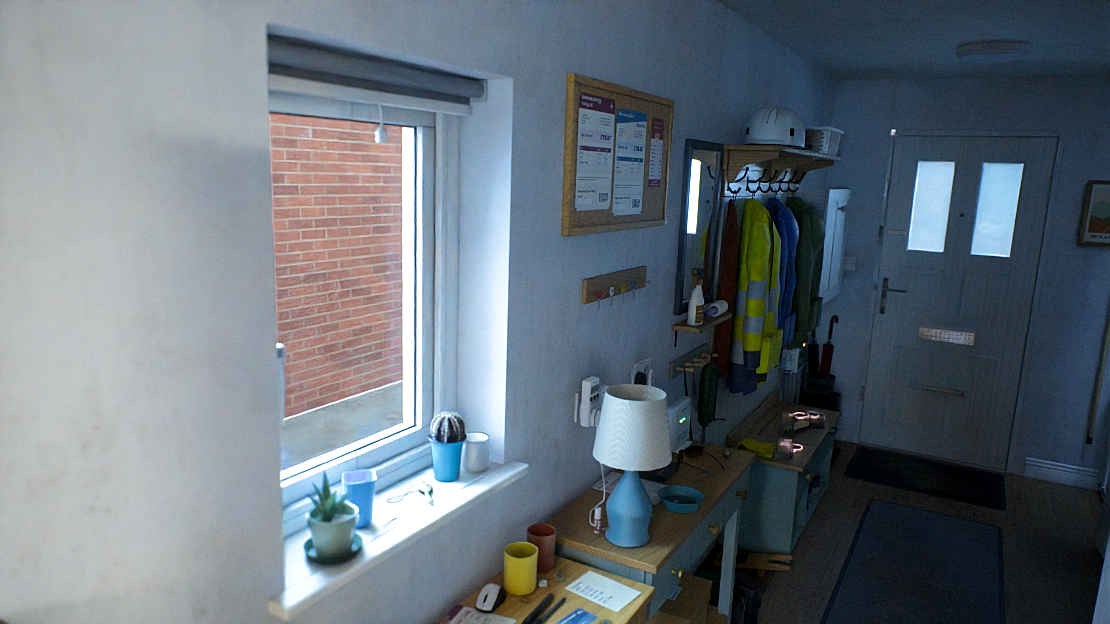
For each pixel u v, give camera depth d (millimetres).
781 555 3361
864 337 4926
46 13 842
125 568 1008
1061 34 3098
